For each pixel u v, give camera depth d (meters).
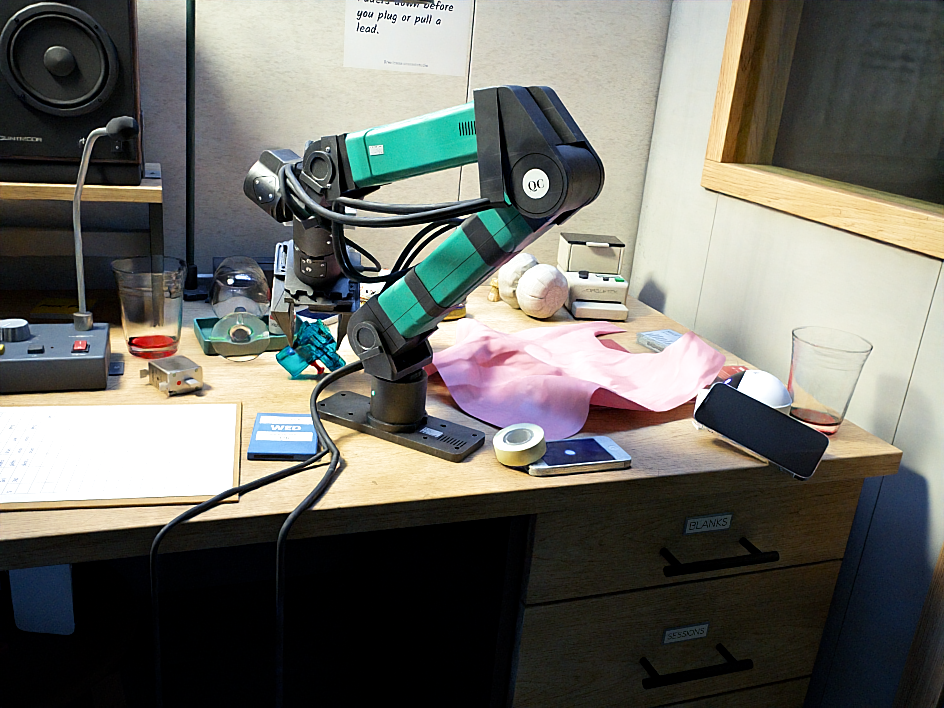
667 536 0.978
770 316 1.319
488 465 0.907
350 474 0.862
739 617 1.067
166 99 1.320
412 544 1.291
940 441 1.037
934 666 1.041
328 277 0.999
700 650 1.063
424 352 0.971
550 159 0.753
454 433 0.951
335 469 0.869
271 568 1.806
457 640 1.103
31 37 1.035
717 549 1.013
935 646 1.039
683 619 1.034
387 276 0.933
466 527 1.055
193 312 1.304
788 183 1.255
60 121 1.077
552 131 0.770
